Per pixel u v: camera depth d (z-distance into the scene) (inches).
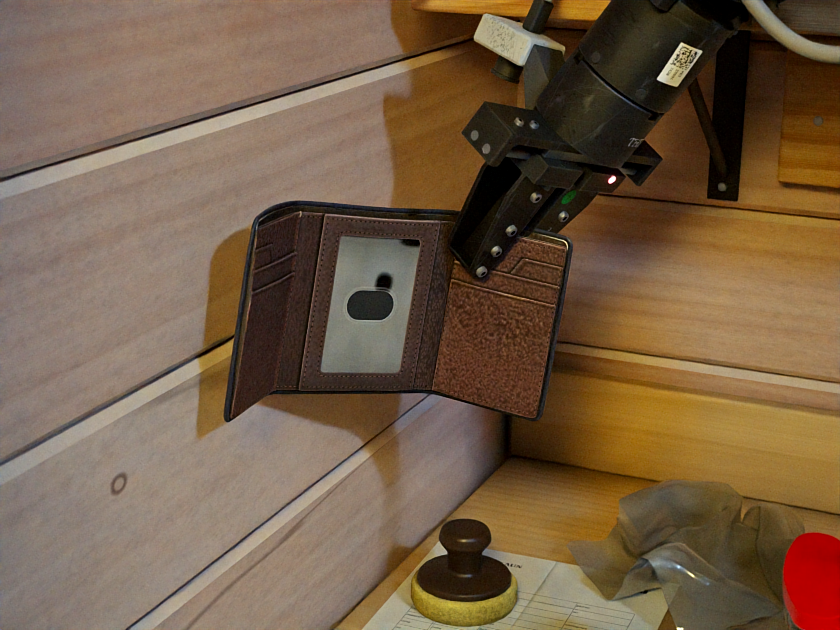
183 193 28.87
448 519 42.67
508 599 37.09
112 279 27.13
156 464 29.27
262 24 30.71
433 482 42.49
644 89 29.70
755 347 43.50
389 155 37.02
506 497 44.10
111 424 27.71
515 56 31.53
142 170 27.53
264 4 30.67
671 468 44.83
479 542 36.93
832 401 42.98
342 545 37.53
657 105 30.03
